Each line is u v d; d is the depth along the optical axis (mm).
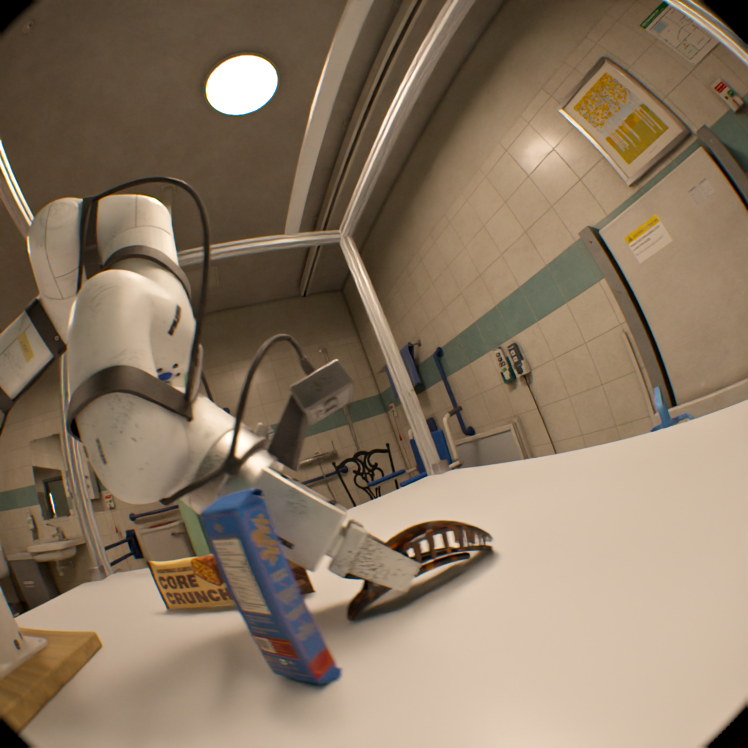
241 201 1789
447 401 2246
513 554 189
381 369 2850
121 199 206
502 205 1372
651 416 913
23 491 1602
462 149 1455
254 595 117
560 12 488
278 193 1856
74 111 591
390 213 2290
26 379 201
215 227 1909
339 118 1417
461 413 2128
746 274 393
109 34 342
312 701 92
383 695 90
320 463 2823
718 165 355
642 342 832
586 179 918
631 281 826
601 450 308
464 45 1001
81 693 53
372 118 1476
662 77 352
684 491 124
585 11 386
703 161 385
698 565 64
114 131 858
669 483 146
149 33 472
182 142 1165
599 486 221
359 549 176
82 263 179
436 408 2394
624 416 1050
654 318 776
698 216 498
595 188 899
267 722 75
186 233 1827
